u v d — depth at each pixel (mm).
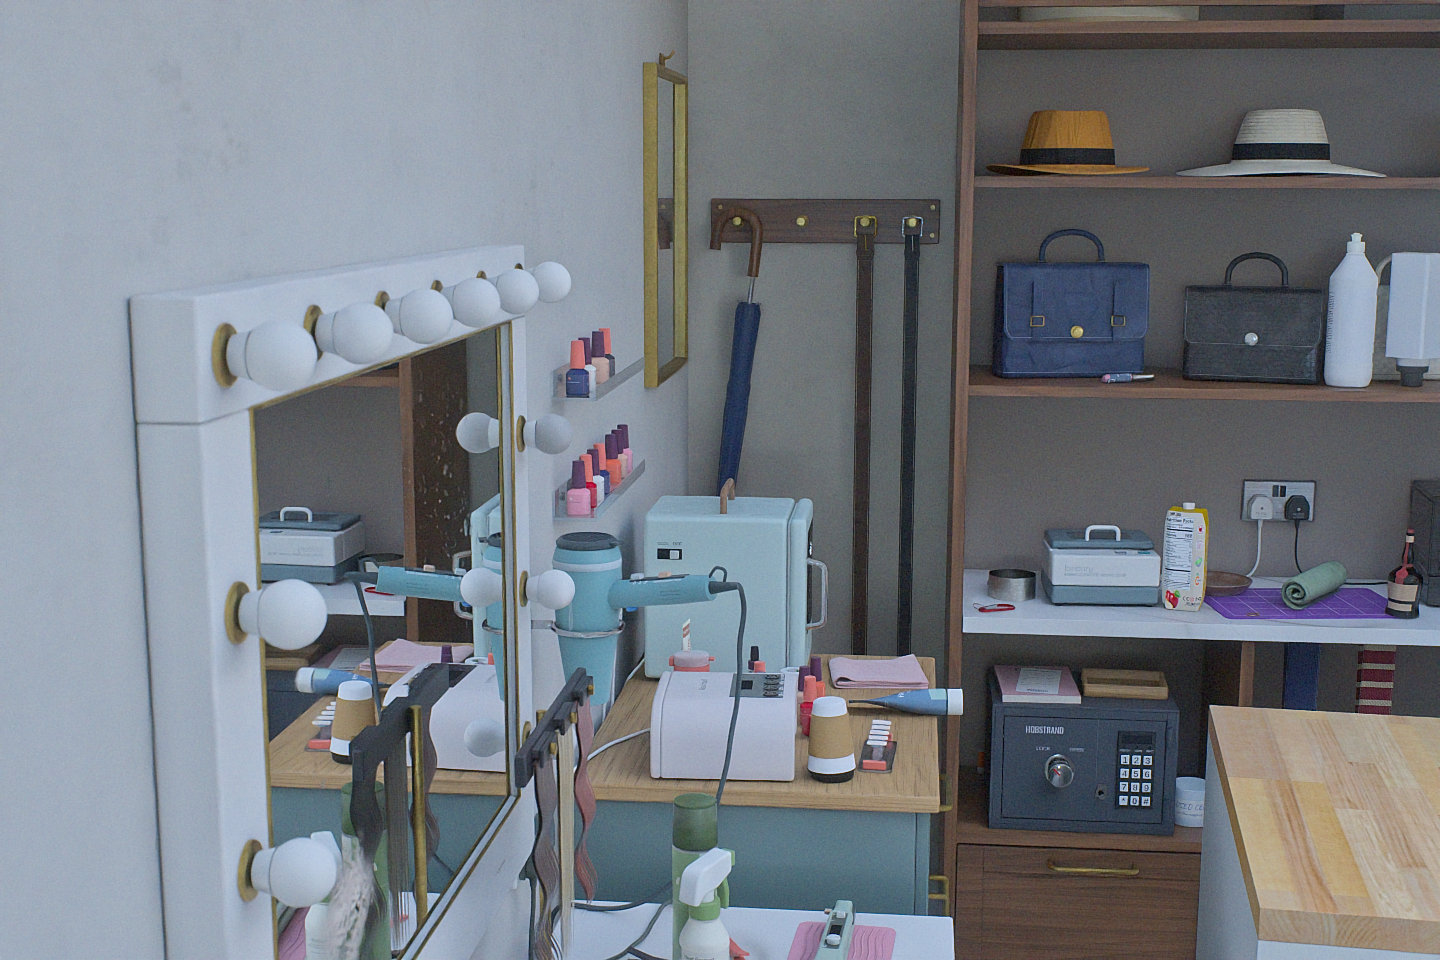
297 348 1080
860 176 3603
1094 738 3337
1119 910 3360
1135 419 3595
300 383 1093
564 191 2373
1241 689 3260
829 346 3670
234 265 1230
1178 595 3320
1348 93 3441
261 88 1273
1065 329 3339
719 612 2809
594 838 2389
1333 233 3489
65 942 1002
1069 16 3152
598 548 2110
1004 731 3354
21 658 946
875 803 2327
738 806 2359
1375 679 3355
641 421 3086
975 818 3445
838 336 3664
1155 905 3351
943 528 3710
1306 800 2223
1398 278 3209
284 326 1083
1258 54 3446
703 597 2068
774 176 3622
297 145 1350
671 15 3349
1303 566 3609
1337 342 3206
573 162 2430
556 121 2311
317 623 1115
